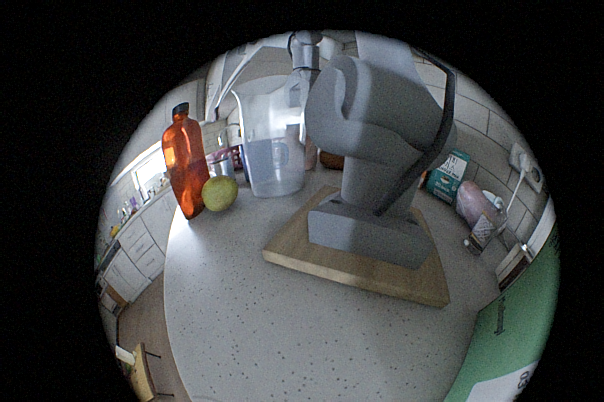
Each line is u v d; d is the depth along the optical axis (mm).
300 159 274
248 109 579
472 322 75
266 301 88
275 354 67
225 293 88
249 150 190
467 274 112
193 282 90
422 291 84
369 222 82
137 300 626
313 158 289
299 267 101
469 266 120
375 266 97
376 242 91
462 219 217
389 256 95
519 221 119
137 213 433
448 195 245
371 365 65
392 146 57
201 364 51
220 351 61
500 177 123
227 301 84
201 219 157
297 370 62
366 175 82
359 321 83
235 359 60
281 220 150
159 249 853
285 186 223
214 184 128
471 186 144
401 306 90
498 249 166
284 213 160
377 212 84
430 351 67
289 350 69
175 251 113
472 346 57
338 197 114
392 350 70
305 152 264
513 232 148
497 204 104
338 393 54
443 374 54
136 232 496
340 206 96
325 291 96
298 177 260
